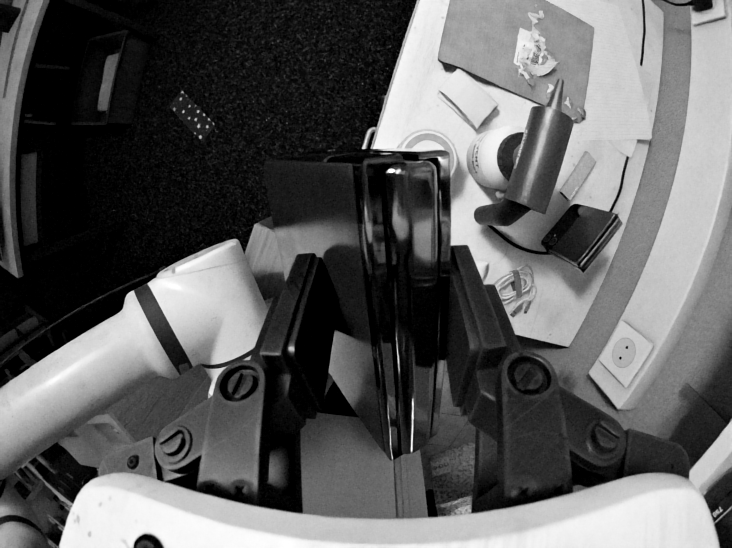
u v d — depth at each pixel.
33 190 0.679
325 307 0.091
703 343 0.248
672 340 0.293
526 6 0.327
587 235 0.373
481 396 0.056
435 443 1.848
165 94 1.107
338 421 1.691
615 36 0.324
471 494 1.465
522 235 0.475
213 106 1.145
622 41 0.326
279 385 0.061
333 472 1.334
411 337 0.072
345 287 0.079
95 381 0.273
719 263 0.241
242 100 1.141
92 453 0.940
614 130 0.395
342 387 0.125
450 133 0.422
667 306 0.300
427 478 2.017
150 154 1.215
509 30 0.349
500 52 0.365
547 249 0.455
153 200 1.301
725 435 0.092
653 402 0.309
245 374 0.059
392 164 0.055
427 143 0.386
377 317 0.068
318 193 0.076
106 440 1.010
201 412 0.055
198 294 0.384
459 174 0.444
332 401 1.713
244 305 0.434
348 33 1.034
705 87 0.210
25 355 1.227
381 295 0.066
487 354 0.056
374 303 0.066
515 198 0.292
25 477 0.742
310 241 0.097
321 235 0.084
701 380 0.233
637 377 0.323
